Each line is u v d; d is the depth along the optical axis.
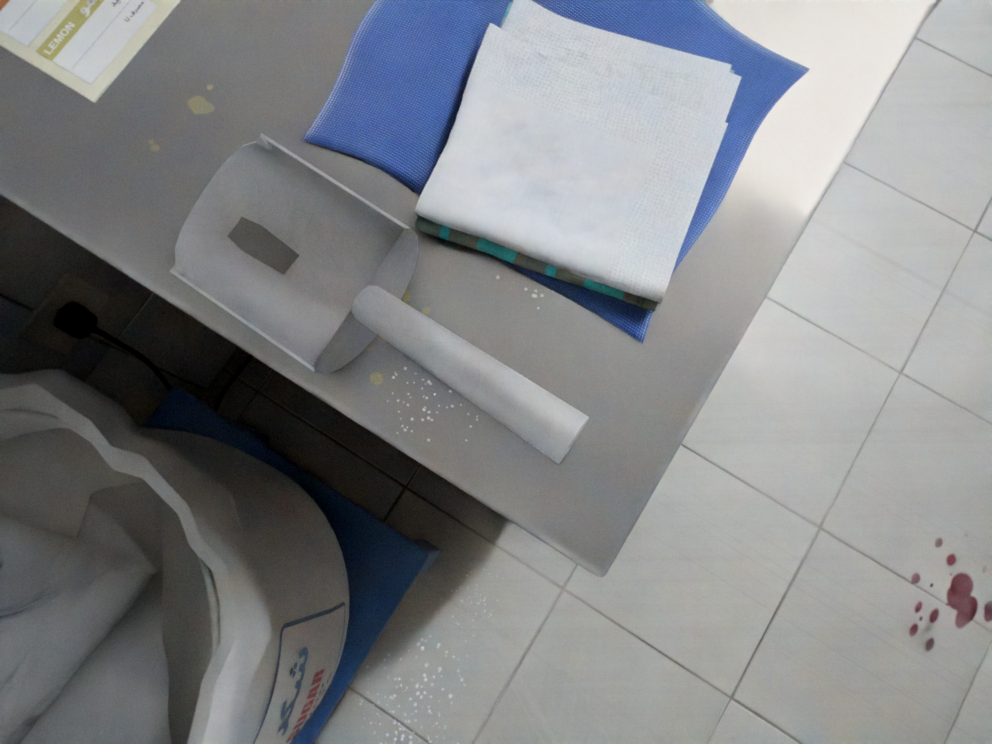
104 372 0.971
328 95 0.410
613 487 0.360
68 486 0.620
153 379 1.085
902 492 1.202
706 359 0.374
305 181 0.372
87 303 0.861
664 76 0.402
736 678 1.141
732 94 0.401
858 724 1.124
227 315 0.381
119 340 0.927
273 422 1.237
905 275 1.286
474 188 0.379
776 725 1.125
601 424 0.367
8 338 0.789
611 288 0.374
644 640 1.155
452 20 0.418
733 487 1.206
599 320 0.379
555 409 0.307
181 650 0.590
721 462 1.215
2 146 0.404
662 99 0.397
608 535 0.354
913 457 1.214
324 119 0.405
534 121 0.395
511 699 1.136
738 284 0.383
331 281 0.384
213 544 0.504
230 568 0.500
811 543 1.187
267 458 0.924
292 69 0.414
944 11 1.404
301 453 1.225
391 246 0.367
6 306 0.763
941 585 1.169
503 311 0.380
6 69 0.415
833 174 0.397
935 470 1.209
